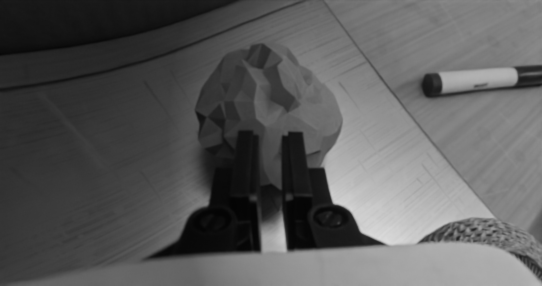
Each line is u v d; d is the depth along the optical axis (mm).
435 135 312
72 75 177
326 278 60
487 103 358
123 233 127
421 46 343
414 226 210
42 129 127
